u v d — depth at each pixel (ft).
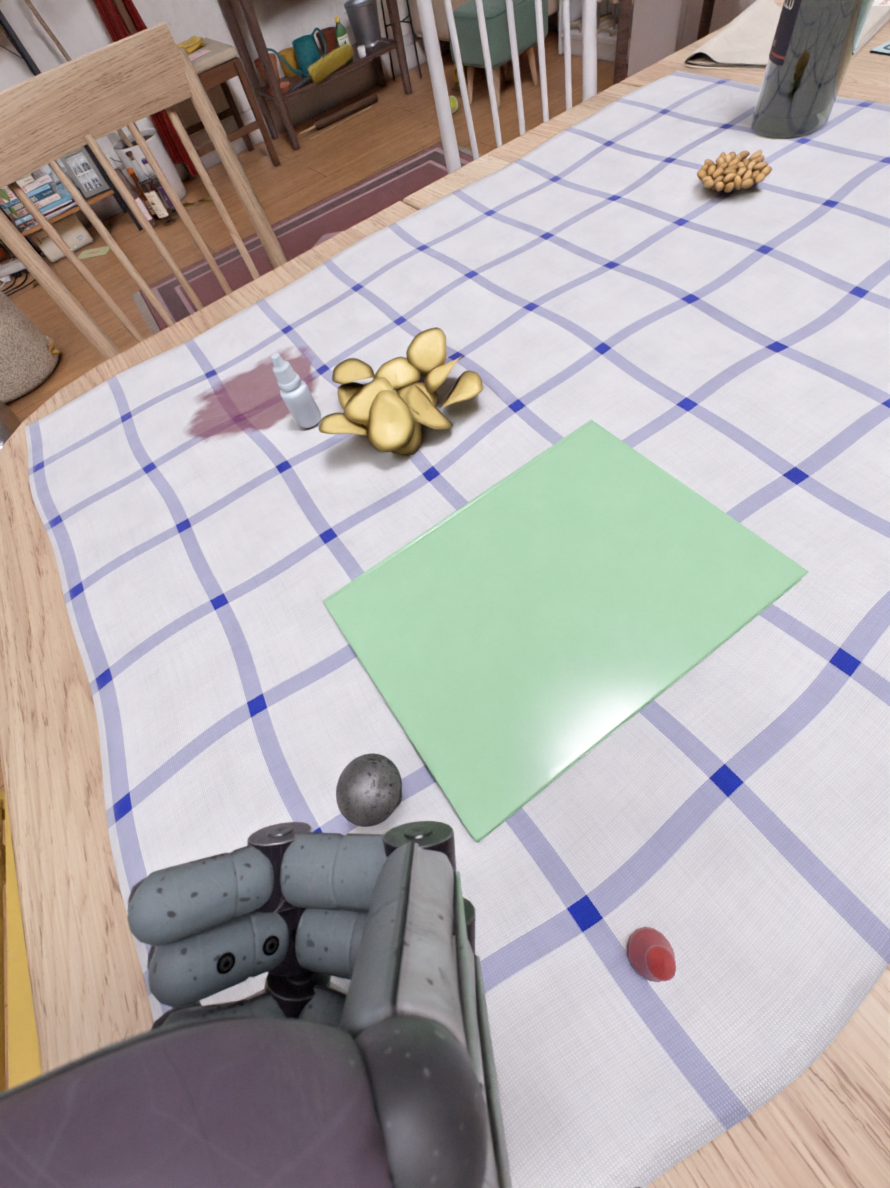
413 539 1.061
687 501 0.983
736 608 0.857
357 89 10.162
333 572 1.097
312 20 9.157
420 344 1.322
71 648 1.127
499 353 1.371
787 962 0.643
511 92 8.769
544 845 0.760
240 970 0.326
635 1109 0.602
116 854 0.872
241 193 2.860
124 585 1.192
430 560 1.025
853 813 0.709
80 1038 0.747
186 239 8.118
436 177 7.550
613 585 0.921
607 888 0.718
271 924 0.346
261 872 0.332
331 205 7.727
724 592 0.875
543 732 0.812
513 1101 0.625
